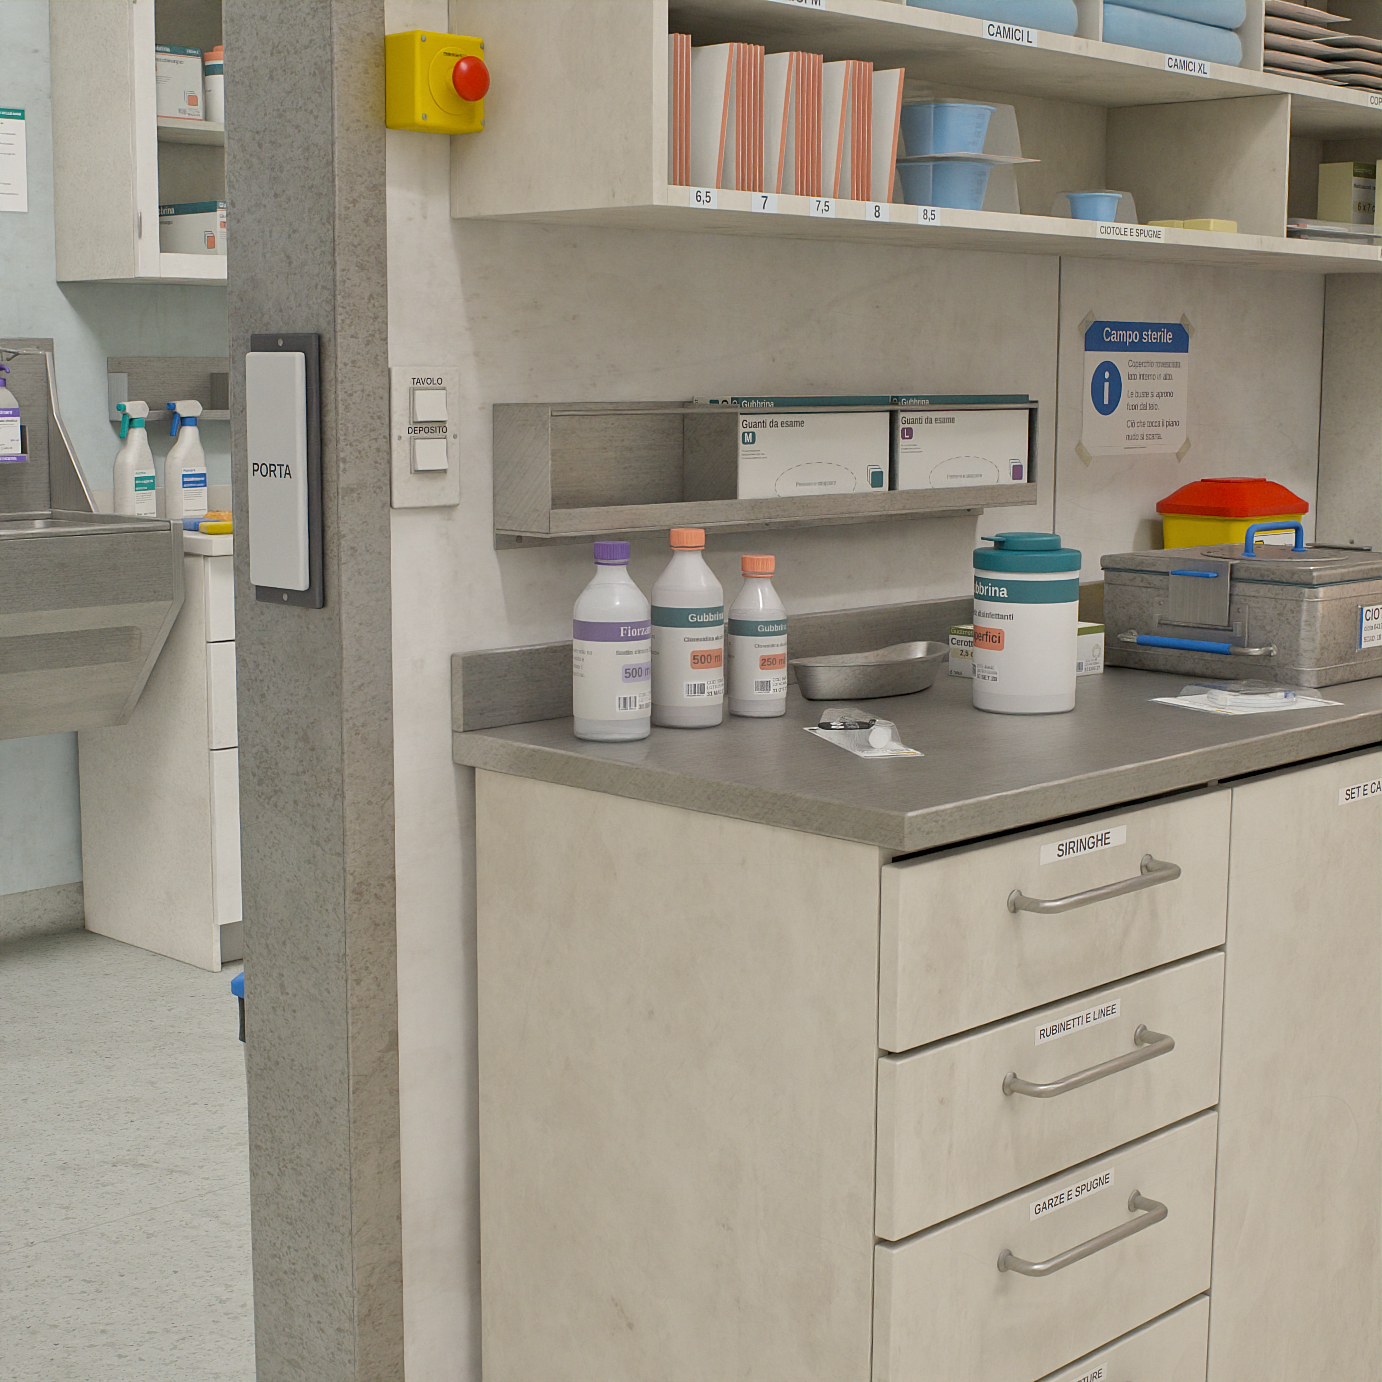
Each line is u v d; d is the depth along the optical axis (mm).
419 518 2120
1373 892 2383
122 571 4414
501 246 2157
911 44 2266
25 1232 3270
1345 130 3047
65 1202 3390
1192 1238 2190
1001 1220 1955
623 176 1943
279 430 2066
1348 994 2367
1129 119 2791
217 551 4527
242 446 2144
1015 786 1898
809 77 2050
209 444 5170
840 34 2200
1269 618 2492
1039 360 2784
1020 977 1937
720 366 2386
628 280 2279
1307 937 2290
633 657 2099
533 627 2236
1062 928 1975
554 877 2096
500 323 2166
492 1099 2192
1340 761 2303
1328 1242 2394
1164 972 2104
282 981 2185
